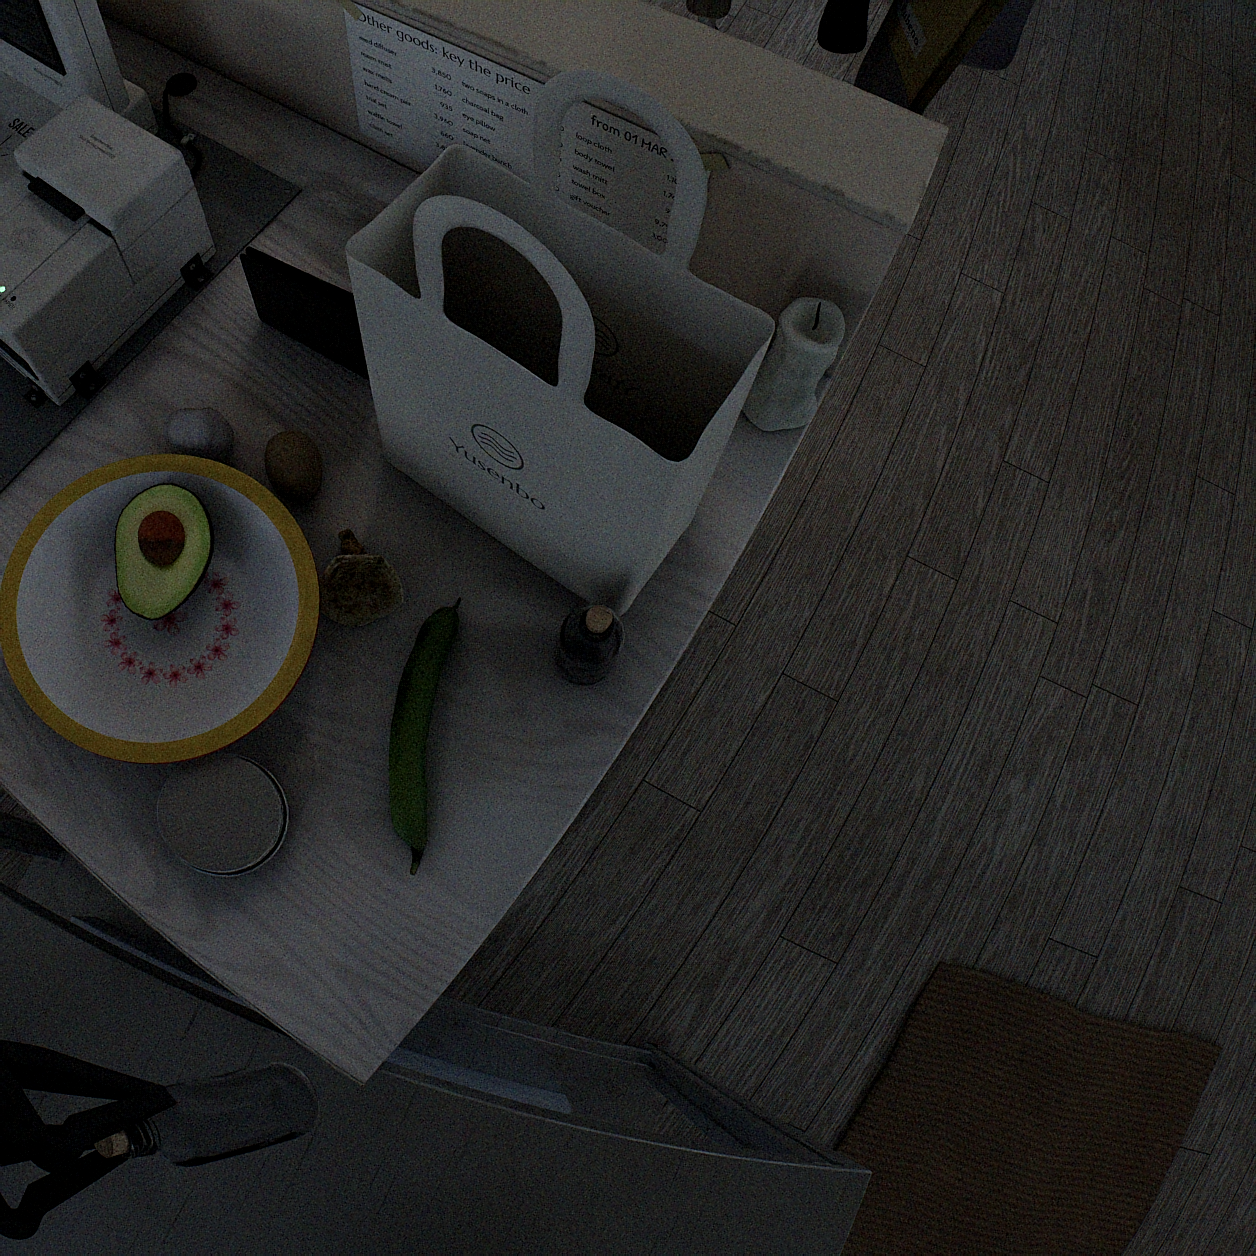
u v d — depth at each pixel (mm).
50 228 738
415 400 592
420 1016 436
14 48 884
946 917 1022
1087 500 1450
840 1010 957
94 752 522
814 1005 971
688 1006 1004
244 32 932
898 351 1723
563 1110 769
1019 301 1760
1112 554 1370
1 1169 390
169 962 940
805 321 635
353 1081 451
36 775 549
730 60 693
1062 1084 771
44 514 637
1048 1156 691
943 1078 837
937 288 1808
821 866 1122
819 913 1071
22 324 679
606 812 1232
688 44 707
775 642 1384
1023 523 1447
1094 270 1784
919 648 1334
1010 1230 617
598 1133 411
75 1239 355
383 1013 438
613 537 524
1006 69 2213
